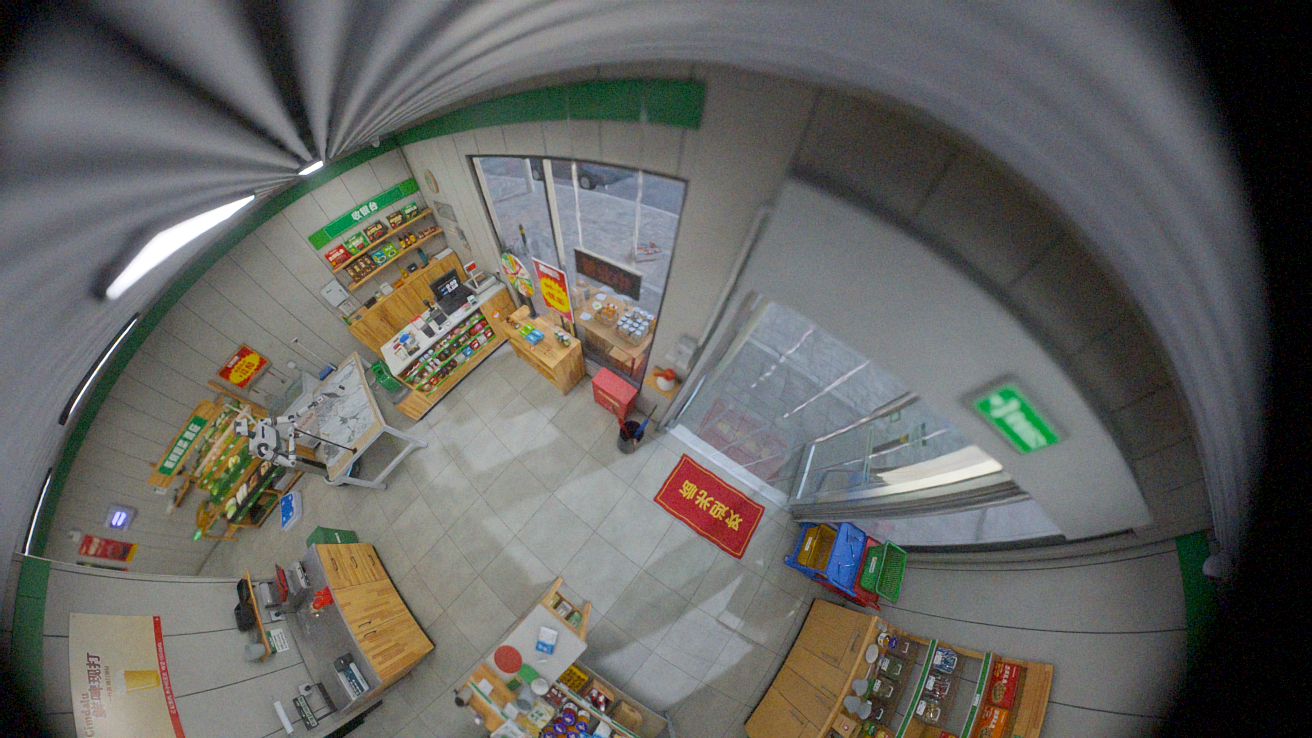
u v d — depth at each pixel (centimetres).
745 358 319.6
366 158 183.6
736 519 207.2
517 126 105.1
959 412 34.2
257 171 33.5
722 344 131.8
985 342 23.7
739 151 61.1
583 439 264.9
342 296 239.5
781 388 290.1
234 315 130.1
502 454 255.1
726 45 27.8
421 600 160.1
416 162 210.4
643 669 133.1
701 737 86.1
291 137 26.2
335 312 245.2
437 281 231.6
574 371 281.1
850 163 41.9
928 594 71.2
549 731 69.2
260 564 130.8
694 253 102.8
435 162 185.1
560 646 104.0
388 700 88.6
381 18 9.9
